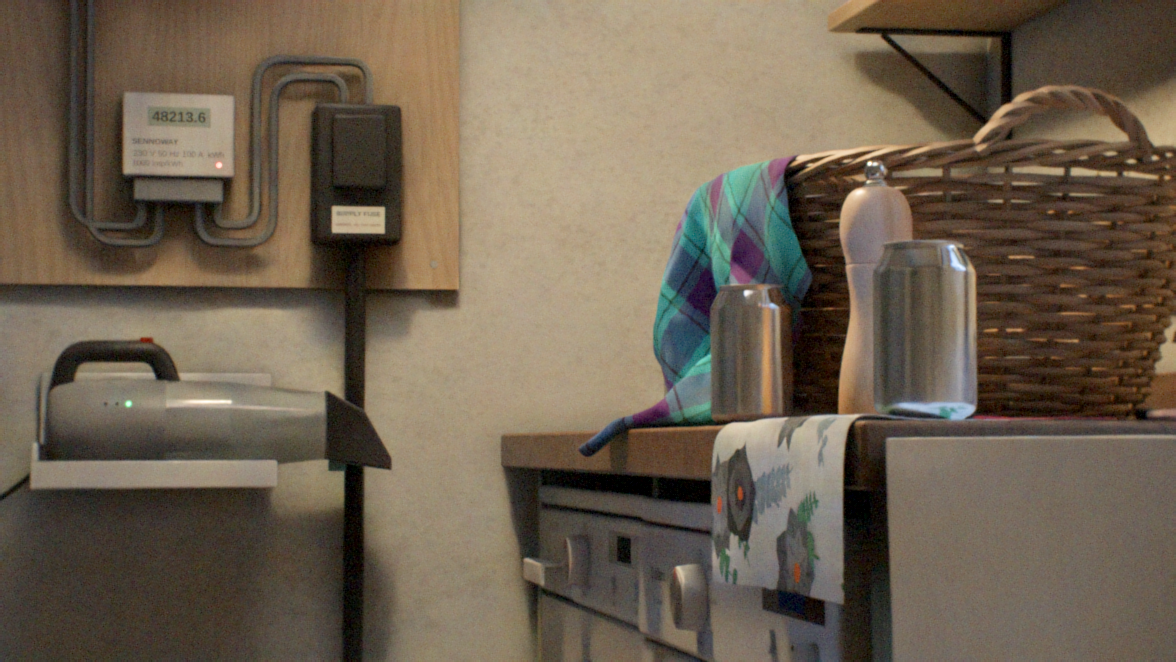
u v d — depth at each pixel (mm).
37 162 2597
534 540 2696
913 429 1288
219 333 2642
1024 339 1760
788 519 1411
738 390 1766
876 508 1401
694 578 1755
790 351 1786
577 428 2714
